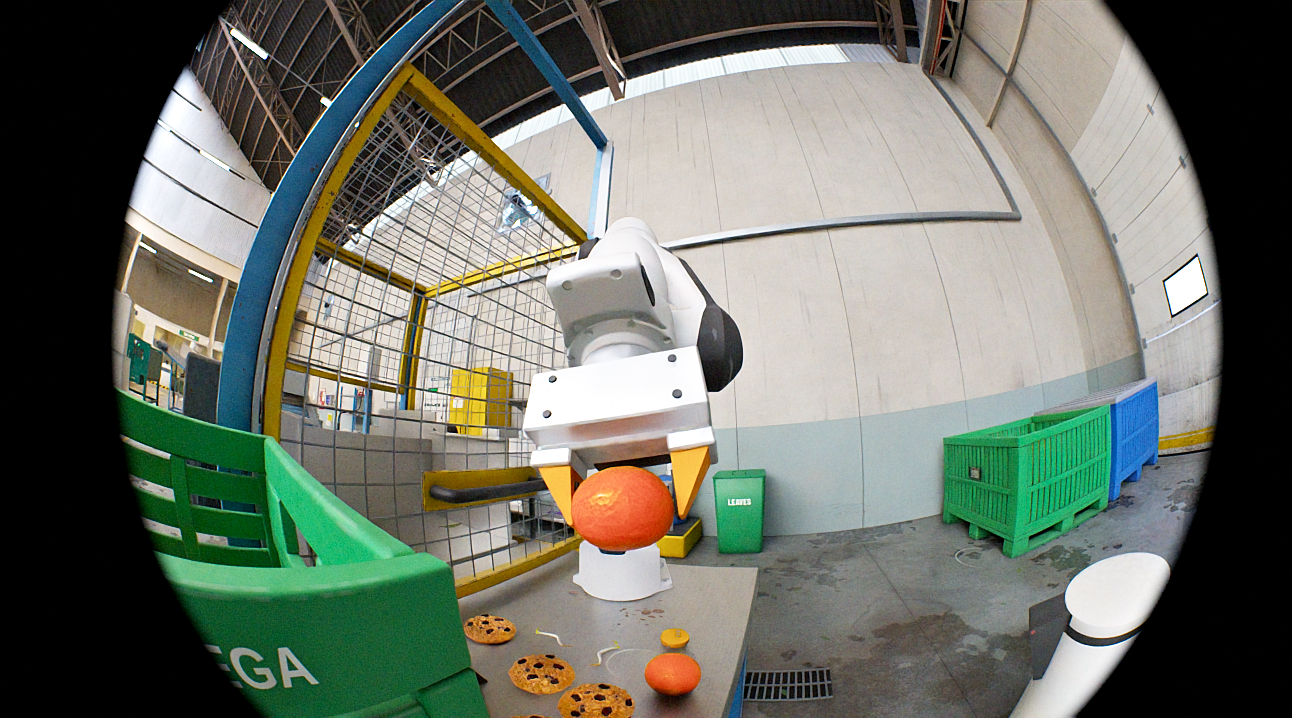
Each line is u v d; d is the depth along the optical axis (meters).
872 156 3.253
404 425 1.003
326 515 0.071
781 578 1.765
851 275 3.049
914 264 2.850
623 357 0.228
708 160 3.924
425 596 0.051
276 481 0.111
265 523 0.118
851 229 3.152
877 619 1.032
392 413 1.047
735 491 2.455
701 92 4.337
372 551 0.058
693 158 4.004
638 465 0.233
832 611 1.230
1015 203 2.426
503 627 0.313
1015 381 2.202
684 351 0.220
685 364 0.212
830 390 2.872
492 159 0.548
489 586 0.414
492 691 0.186
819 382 2.922
